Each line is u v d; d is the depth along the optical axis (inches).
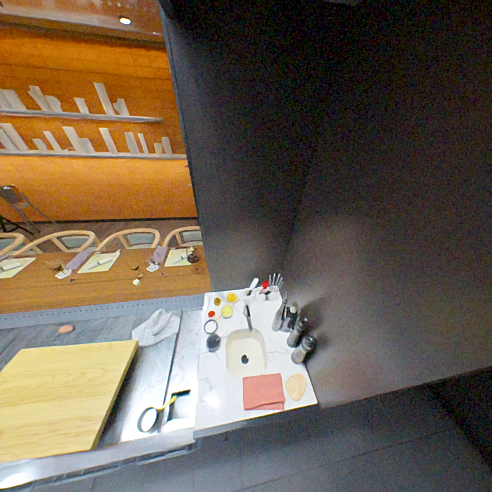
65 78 76.53
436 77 10.19
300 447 42.75
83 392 26.10
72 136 85.35
